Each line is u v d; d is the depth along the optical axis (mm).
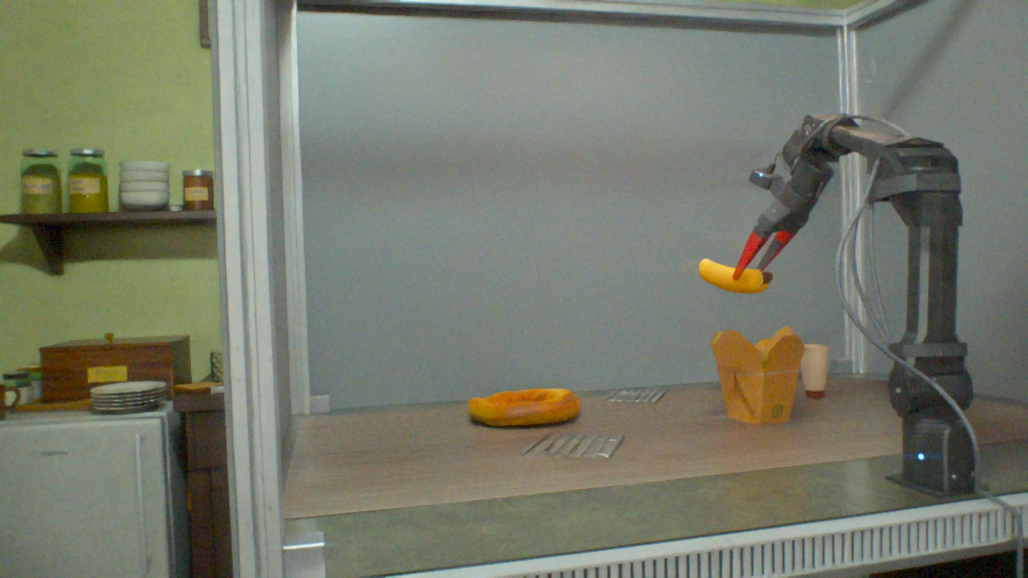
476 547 811
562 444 1240
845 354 1940
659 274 1826
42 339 2299
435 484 1048
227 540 1902
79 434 1810
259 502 727
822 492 957
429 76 1690
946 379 948
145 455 1843
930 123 1681
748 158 1876
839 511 883
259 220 714
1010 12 1463
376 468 1142
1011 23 1462
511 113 1735
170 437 1937
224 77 705
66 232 2309
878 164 998
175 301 2379
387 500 981
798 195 1288
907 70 1742
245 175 719
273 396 720
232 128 707
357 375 1665
